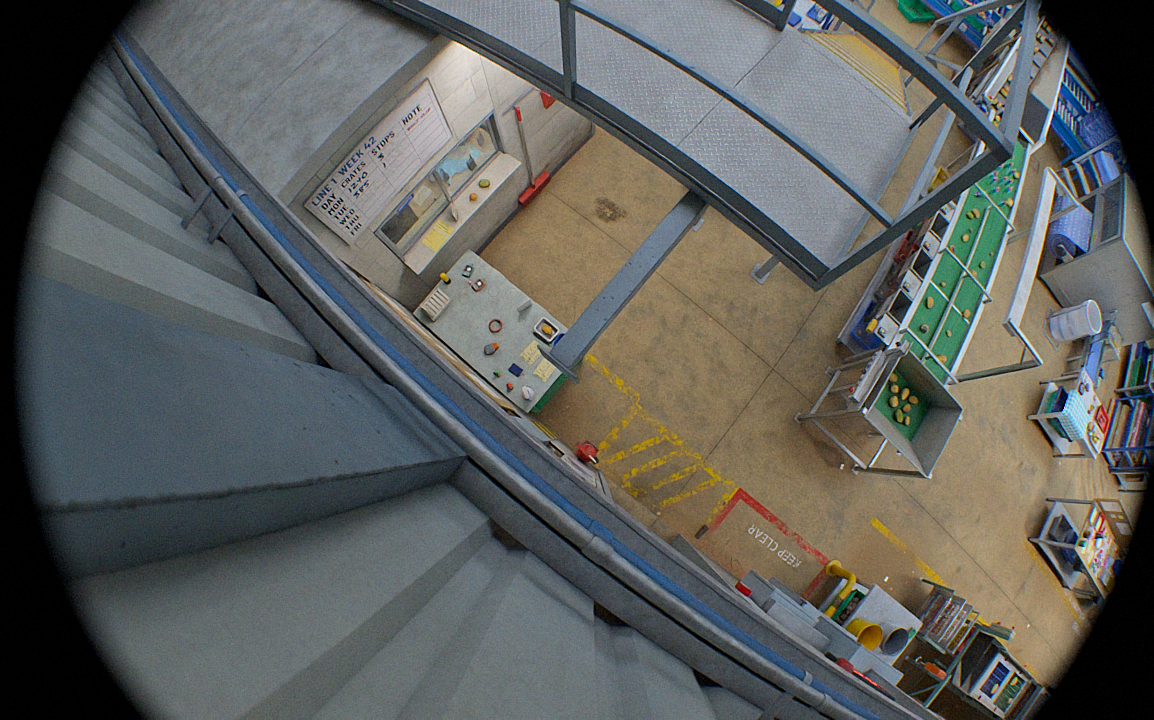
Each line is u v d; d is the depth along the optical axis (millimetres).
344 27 2122
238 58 2122
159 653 155
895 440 3187
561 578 892
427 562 552
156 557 204
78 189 426
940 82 747
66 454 136
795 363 4394
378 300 1011
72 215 366
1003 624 3917
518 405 3485
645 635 886
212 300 660
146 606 172
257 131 2027
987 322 4460
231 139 2026
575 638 654
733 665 873
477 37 1943
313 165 2053
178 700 140
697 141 1903
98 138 605
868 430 4300
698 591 900
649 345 4417
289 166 1988
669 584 778
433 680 371
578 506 926
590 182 4645
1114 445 3967
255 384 417
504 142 3465
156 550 201
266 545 331
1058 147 4902
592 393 4357
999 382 4359
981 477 4207
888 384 3532
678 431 4309
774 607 2568
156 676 140
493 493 929
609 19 1351
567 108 3856
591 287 4493
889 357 3225
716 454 4279
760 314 4459
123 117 897
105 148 616
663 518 4198
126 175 670
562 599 782
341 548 428
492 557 822
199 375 328
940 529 4137
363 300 984
